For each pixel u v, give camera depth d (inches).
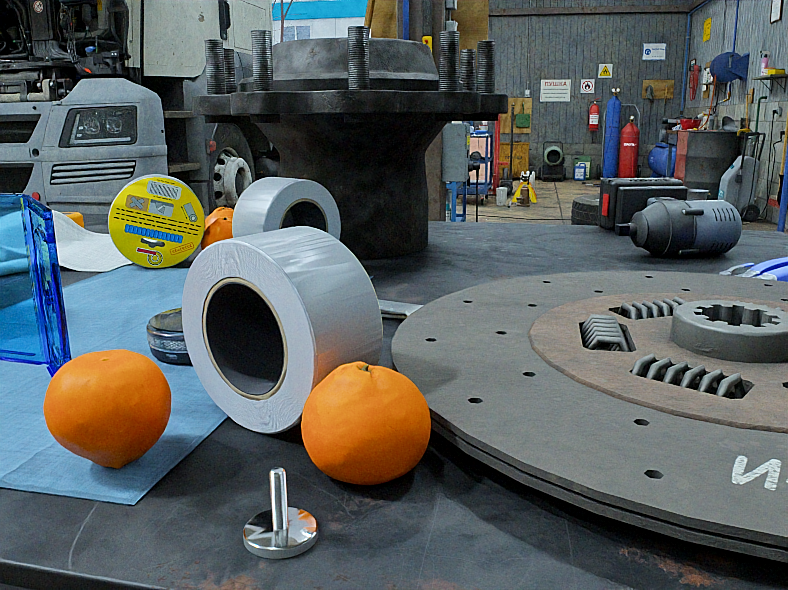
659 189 37.85
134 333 20.59
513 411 12.87
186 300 14.55
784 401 12.96
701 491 10.00
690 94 402.94
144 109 164.11
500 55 451.00
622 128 446.99
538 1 437.90
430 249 33.82
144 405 11.87
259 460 12.98
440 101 27.35
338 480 12.25
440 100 27.34
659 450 11.28
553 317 18.64
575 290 21.86
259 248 12.91
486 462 11.69
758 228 250.39
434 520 11.00
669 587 9.31
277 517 10.37
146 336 20.28
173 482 12.17
